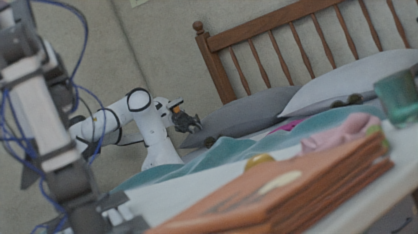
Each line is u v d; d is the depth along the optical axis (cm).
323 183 144.2
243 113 450.9
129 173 545.1
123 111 448.1
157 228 152.3
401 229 366.8
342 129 192.0
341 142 187.8
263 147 383.0
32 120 171.7
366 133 176.5
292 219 137.7
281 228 135.5
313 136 194.1
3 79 213.2
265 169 169.0
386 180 148.9
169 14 537.5
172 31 540.3
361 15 456.8
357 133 195.7
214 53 519.3
